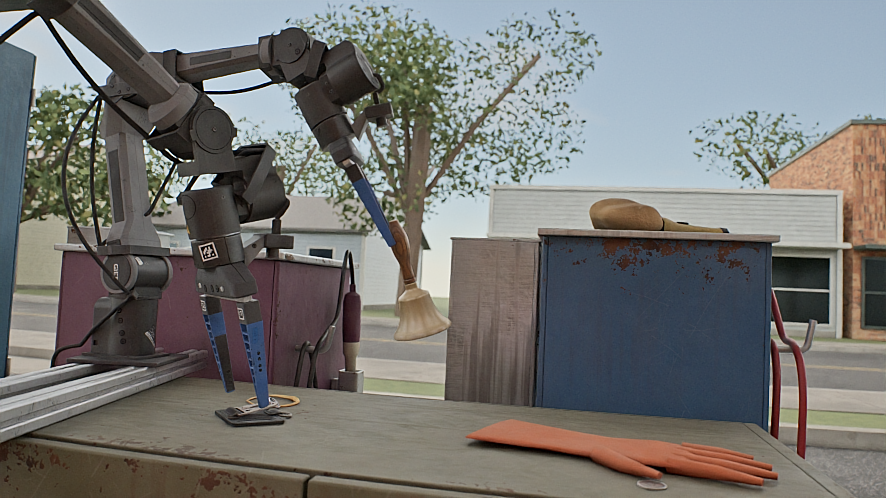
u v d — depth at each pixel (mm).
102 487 562
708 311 1015
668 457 594
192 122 657
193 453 572
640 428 782
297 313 1205
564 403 1049
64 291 1213
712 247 1021
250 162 721
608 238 1055
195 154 664
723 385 1002
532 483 535
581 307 1055
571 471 577
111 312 911
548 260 1073
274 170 747
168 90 642
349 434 681
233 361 1130
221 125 683
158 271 953
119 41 603
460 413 829
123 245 908
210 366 1138
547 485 531
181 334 1155
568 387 1050
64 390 671
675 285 1028
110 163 952
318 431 687
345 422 740
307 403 845
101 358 896
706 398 1005
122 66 619
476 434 668
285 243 743
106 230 1447
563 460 615
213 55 915
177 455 571
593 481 548
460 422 772
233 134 695
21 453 582
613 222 1114
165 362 912
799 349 1021
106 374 795
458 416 809
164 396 835
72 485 568
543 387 1058
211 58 916
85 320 1199
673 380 1017
